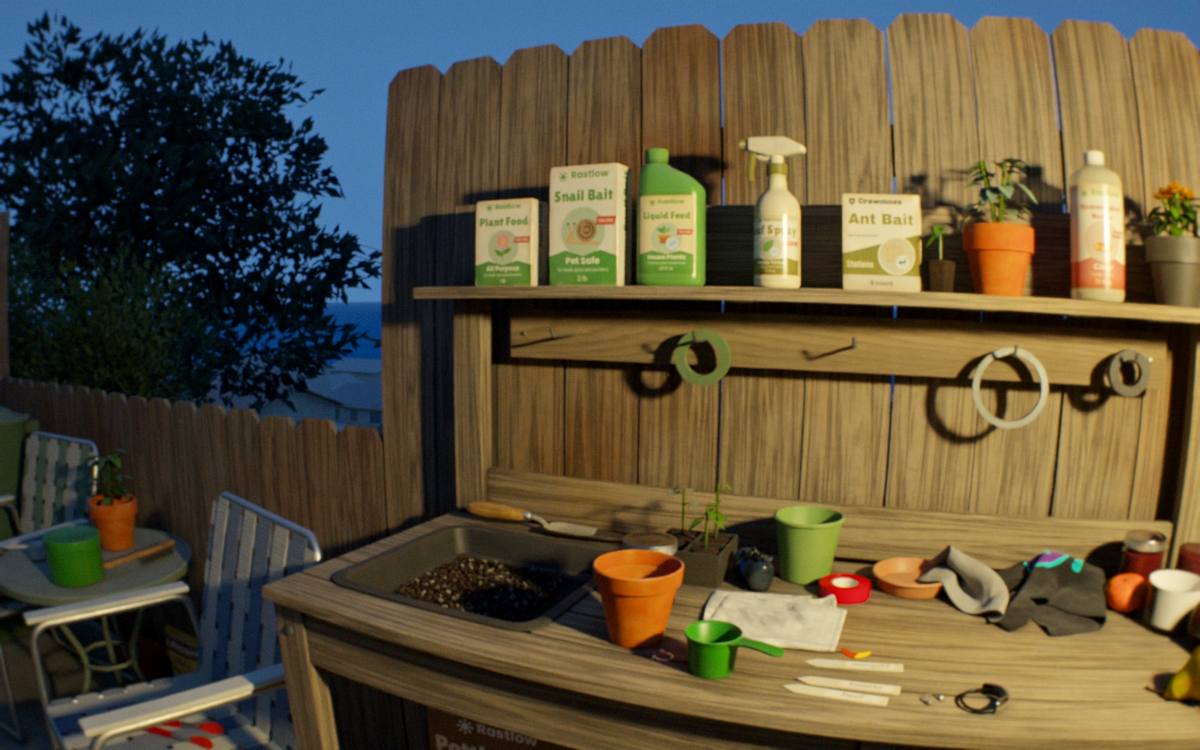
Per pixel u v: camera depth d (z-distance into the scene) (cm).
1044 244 101.9
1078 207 90.4
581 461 145.6
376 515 168.9
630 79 134.3
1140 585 83.9
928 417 118.1
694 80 129.3
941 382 116.7
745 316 123.9
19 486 225.8
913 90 113.4
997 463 113.6
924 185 114.7
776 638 88.1
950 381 116.0
